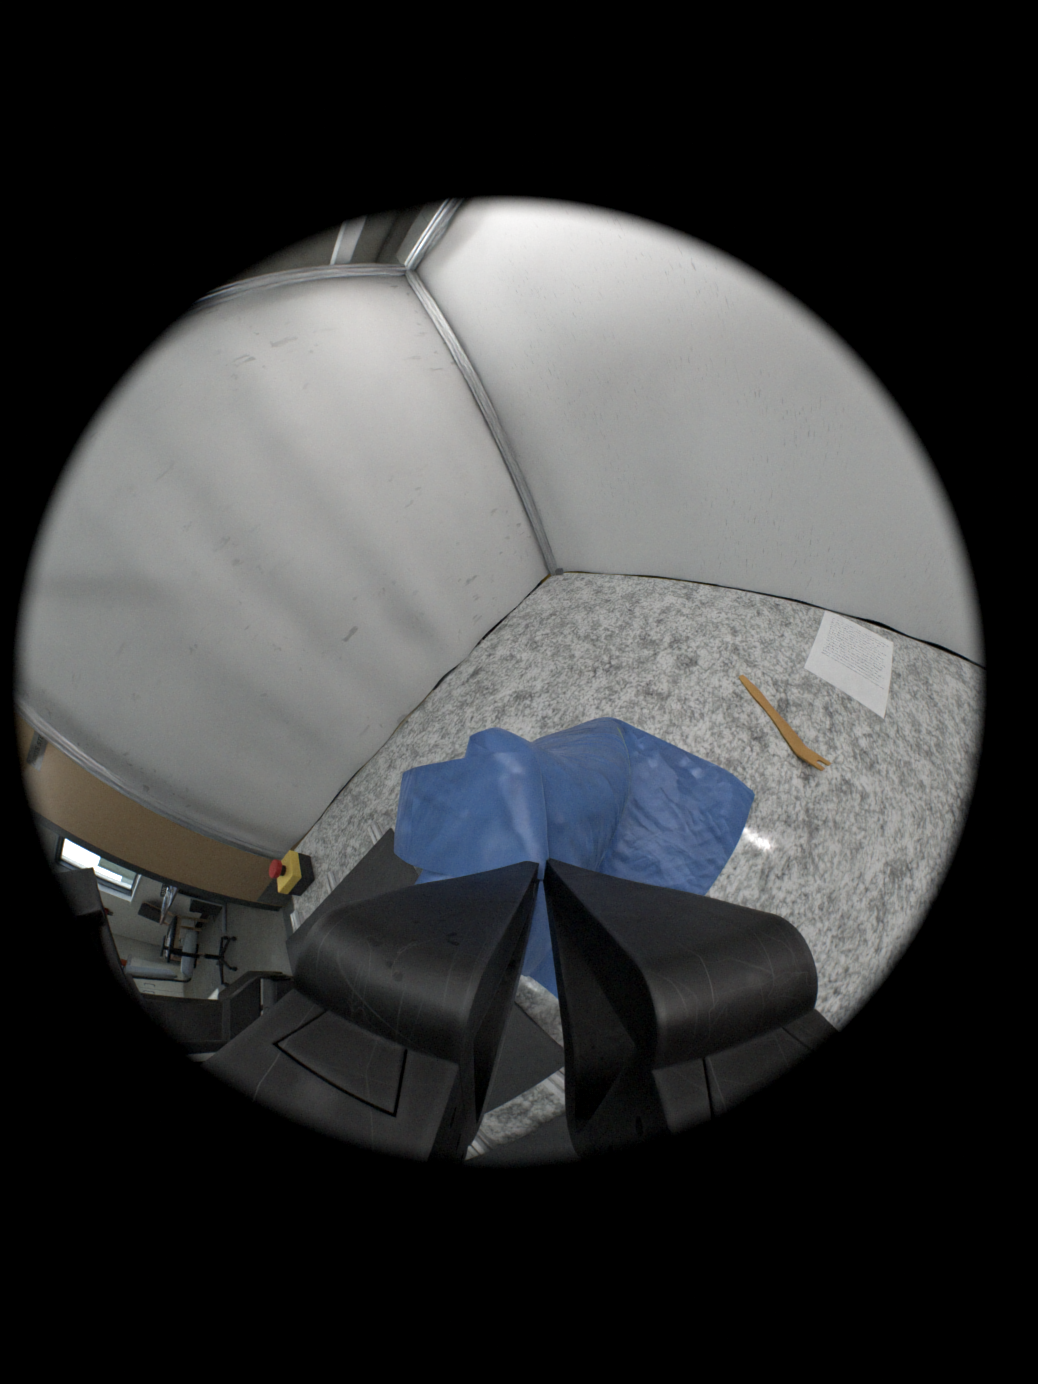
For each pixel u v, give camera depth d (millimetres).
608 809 129
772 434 135
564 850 91
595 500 454
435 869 78
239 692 292
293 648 344
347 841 373
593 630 471
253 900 893
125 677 137
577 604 554
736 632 311
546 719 384
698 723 265
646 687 338
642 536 450
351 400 235
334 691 416
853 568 148
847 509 111
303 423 207
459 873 74
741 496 243
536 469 477
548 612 582
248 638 282
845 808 101
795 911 83
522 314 167
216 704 266
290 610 325
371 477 331
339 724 436
